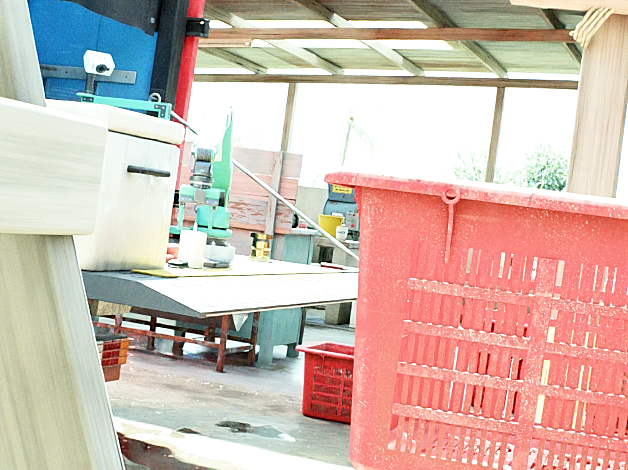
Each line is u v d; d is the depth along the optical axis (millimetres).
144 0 4430
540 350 1140
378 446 1194
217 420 4936
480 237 1154
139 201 2846
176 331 7110
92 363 546
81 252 2656
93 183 549
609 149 2146
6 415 540
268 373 6528
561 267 2167
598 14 2159
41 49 4785
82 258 2656
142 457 4053
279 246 6909
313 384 5284
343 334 9187
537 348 1141
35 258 533
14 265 536
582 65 2167
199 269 3171
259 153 6937
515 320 1501
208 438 4537
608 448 1127
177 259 3380
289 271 3653
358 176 1160
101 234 2689
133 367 6081
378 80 12282
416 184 1143
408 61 11748
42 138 495
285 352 7575
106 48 4684
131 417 4742
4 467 541
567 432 1137
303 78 12555
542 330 1139
